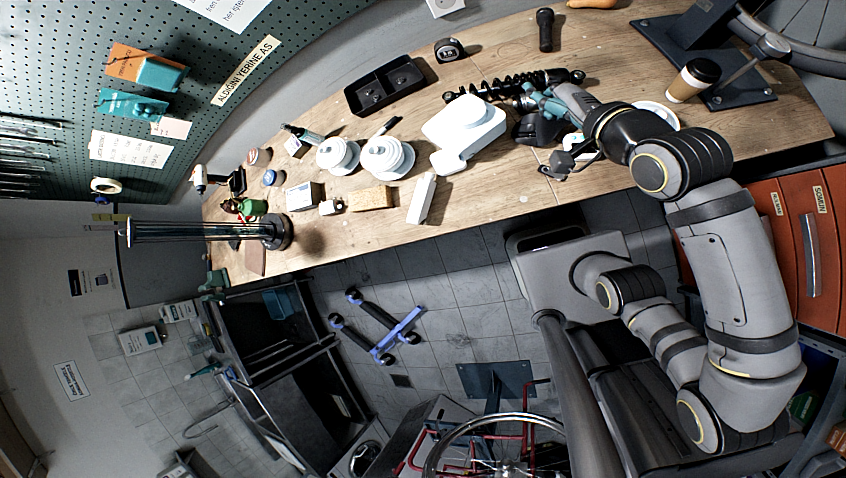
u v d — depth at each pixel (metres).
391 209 0.500
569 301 0.478
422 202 0.420
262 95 0.474
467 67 0.401
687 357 0.136
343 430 1.538
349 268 1.675
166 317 0.980
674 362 0.146
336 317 1.690
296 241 0.640
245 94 0.430
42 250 0.459
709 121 0.216
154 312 0.984
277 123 0.625
